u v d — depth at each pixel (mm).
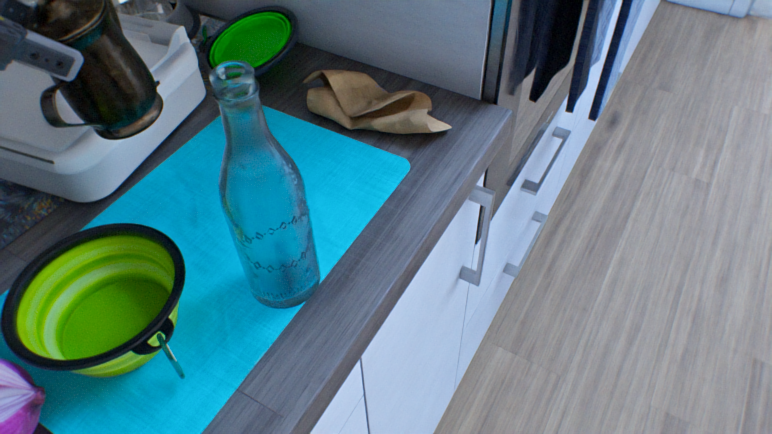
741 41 2383
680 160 1908
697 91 2159
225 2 779
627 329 1486
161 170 592
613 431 1311
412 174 586
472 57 634
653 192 1812
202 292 489
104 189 560
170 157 605
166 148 620
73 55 403
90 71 427
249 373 442
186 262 511
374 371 624
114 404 424
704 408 1343
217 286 493
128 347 395
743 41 2382
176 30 621
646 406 1349
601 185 1837
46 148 518
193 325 468
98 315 473
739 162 1897
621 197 1800
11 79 587
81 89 435
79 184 543
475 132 628
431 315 767
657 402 1355
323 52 740
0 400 388
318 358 449
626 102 2122
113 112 455
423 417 996
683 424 1319
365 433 687
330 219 542
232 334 461
